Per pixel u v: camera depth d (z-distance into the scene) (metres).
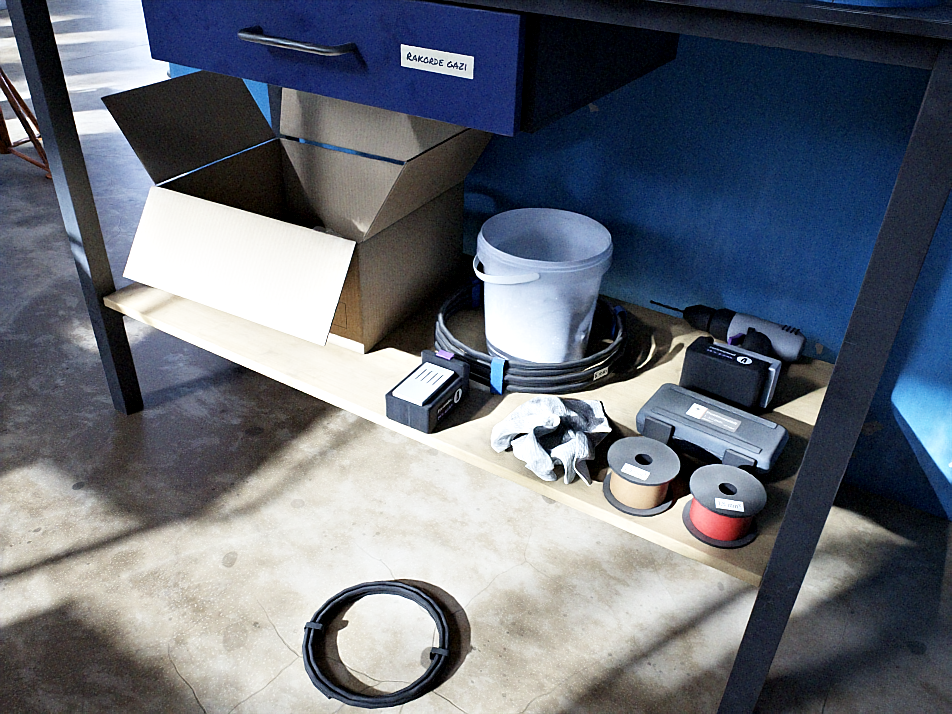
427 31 0.801
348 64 0.872
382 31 0.830
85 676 1.047
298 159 1.549
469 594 1.186
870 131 1.144
